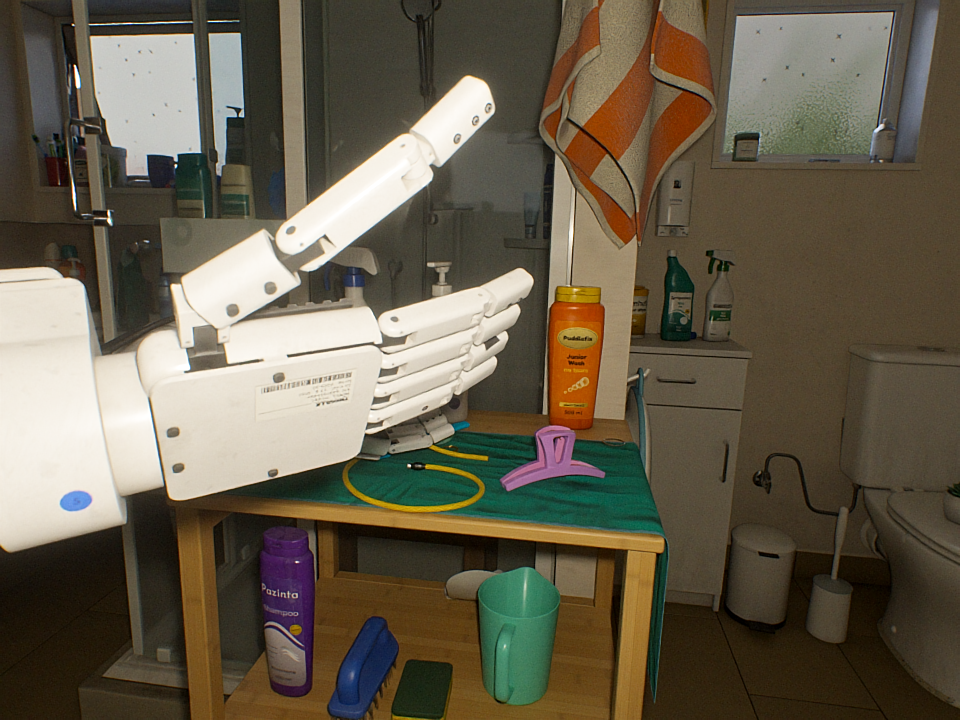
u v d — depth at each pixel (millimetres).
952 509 1448
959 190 1746
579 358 886
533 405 2049
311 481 693
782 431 1948
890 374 1699
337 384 236
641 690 620
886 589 1963
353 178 194
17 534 189
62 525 195
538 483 705
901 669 1589
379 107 1941
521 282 288
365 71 1927
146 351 203
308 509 632
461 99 198
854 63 1858
